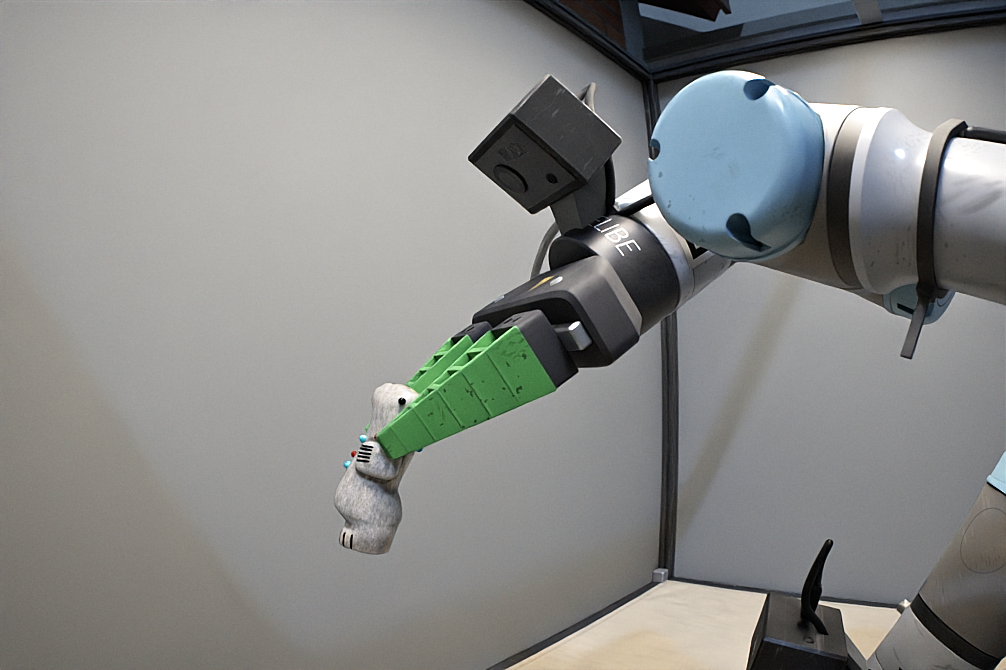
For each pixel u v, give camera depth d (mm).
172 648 407
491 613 658
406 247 570
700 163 184
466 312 627
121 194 381
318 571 503
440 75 599
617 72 870
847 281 181
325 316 508
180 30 399
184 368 421
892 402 713
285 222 478
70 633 354
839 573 762
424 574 588
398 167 561
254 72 449
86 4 343
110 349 382
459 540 622
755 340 851
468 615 632
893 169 147
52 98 337
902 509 702
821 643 258
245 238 454
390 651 557
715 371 897
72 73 344
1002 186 121
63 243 354
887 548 715
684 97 186
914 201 144
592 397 794
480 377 249
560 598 751
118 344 386
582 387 777
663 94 922
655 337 924
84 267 366
